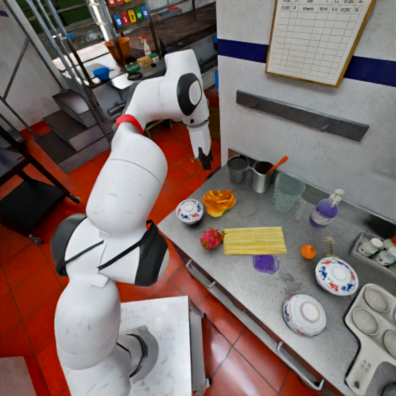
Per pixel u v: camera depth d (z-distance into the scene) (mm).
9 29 2408
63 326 298
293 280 680
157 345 746
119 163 316
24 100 3006
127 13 2153
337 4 426
